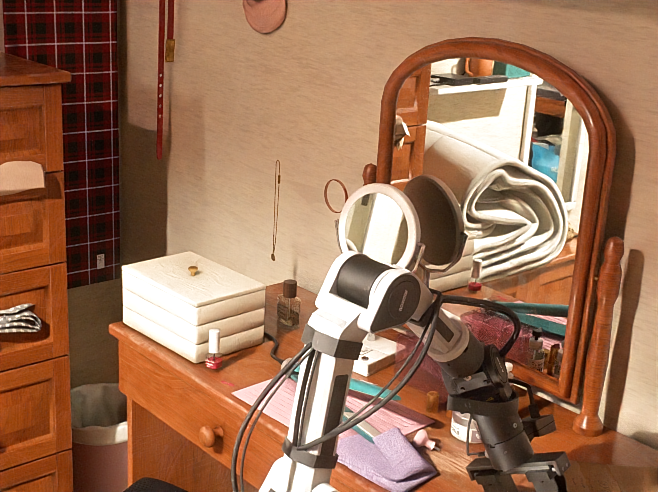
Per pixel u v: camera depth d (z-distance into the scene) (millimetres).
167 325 1821
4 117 2012
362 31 1946
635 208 1557
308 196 2155
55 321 2210
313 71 2074
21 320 2146
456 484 1444
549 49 1628
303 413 1093
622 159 1560
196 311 1747
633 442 1592
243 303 1818
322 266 2159
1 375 2157
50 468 2306
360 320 1081
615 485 1455
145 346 1848
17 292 2138
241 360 1810
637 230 1561
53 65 2462
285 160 2194
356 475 1453
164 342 1839
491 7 1702
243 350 1852
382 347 1838
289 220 2219
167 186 2579
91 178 2614
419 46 1840
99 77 2552
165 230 2623
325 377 1082
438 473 1470
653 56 1491
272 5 2108
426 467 1447
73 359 2802
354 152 2022
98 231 2671
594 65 1569
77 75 2510
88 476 2573
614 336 1626
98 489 2590
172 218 2587
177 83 2464
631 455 1552
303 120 2125
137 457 2032
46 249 2148
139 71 2587
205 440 1690
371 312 1075
